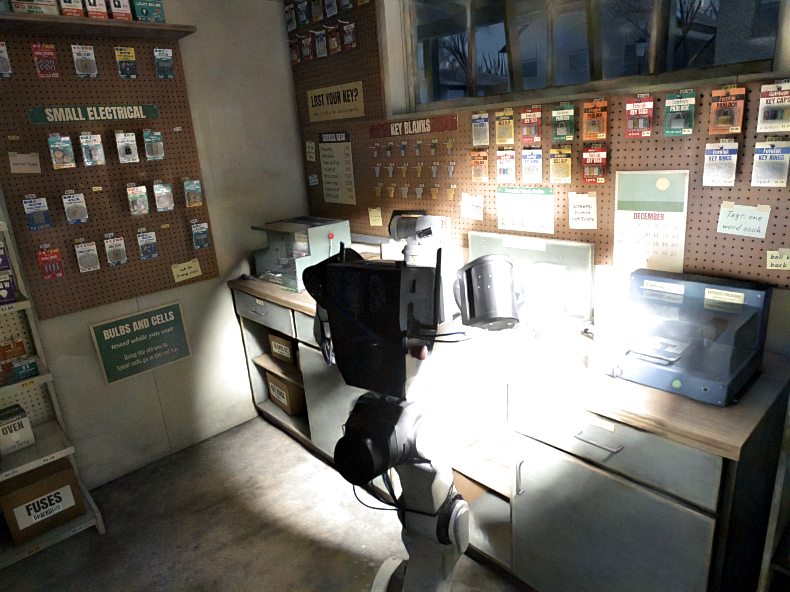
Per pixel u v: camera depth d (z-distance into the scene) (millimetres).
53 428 2459
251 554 2226
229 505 2543
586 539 1595
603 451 1472
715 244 1668
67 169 2426
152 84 2611
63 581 2156
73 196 2389
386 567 1852
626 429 1402
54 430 2440
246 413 3304
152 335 2823
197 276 2929
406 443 1229
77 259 2514
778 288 1571
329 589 2023
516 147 2111
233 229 3045
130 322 2735
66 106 2380
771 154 1485
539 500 1697
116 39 2473
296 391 3106
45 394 2510
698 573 1352
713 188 1632
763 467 1474
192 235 2872
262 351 3252
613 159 1838
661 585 1442
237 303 3051
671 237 1758
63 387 2577
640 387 1489
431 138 2429
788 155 1457
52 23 2138
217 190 2942
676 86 1654
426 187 2530
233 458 2927
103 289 2613
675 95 1616
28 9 2065
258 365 3249
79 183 2468
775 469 1619
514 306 1107
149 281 2758
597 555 1579
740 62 1615
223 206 2981
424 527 1449
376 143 2709
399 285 1066
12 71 2230
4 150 2256
